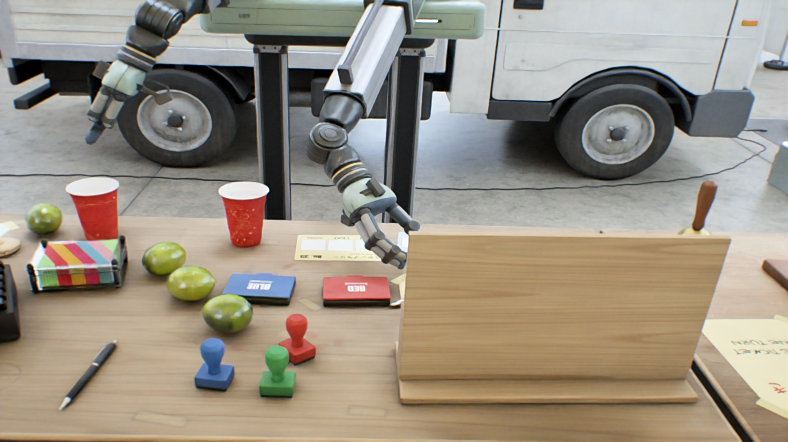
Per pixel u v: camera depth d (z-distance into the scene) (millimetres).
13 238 1139
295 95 3646
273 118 1834
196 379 812
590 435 771
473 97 3219
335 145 1104
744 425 798
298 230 1243
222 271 1090
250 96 4483
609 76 3192
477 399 809
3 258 1103
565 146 3336
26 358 862
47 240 1168
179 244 1173
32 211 1159
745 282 1123
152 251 1041
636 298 792
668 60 3148
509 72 3166
